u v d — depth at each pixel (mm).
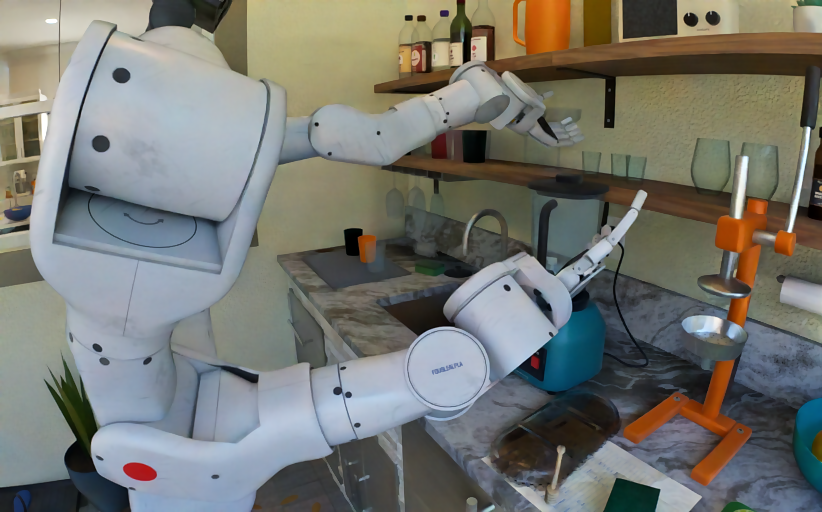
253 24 1545
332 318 1219
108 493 1336
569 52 875
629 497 531
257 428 342
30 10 3135
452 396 370
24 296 1304
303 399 357
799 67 566
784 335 724
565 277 474
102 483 1316
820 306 576
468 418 785
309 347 1646
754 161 761
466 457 681
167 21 361
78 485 1286
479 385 375
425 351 387
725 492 539
